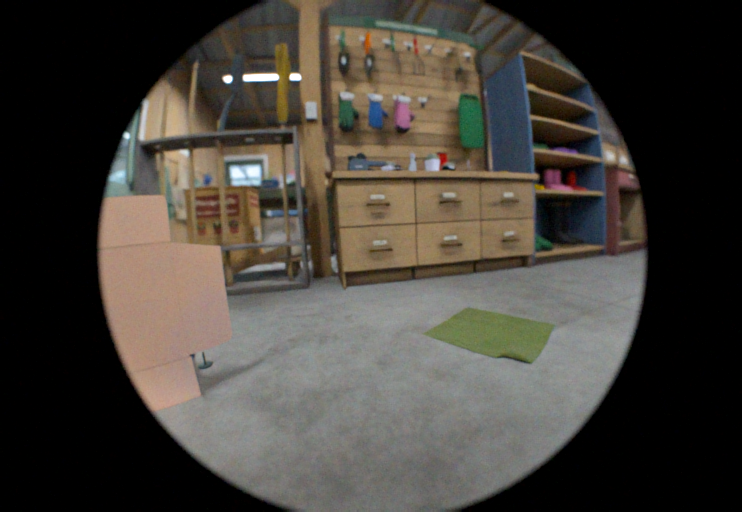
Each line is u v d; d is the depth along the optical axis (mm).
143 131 2357
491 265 1568
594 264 1523
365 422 399
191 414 401
